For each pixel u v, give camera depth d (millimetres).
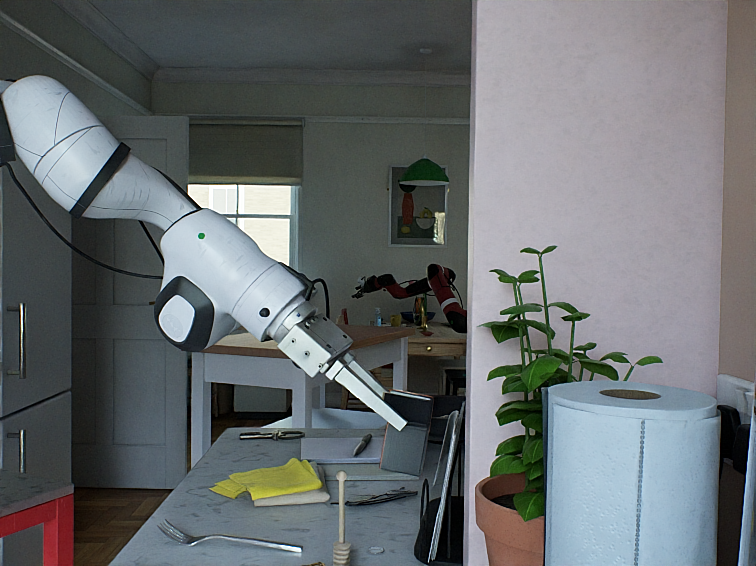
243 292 868
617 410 477
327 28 5079
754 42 700
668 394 526
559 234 758
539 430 631
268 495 1056
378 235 6311
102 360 3995
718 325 763
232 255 875
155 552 888
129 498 3865
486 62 752
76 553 3136
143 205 982
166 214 1008
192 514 1022
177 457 4000
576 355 680
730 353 739
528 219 757
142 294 3994
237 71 6179
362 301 6326
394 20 4893
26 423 2695
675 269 761
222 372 2978
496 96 753
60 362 2984
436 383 6354
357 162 6291
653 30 753
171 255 897
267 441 1439
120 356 4006
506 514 626
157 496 3903
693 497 479
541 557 617
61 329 2990
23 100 910
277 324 876
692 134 757
